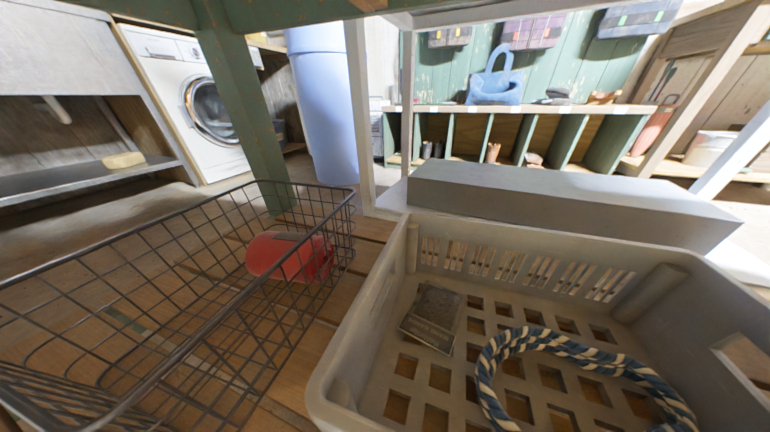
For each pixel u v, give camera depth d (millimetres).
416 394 228
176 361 137
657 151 1055
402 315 310
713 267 212
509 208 549
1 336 543
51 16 840
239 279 386
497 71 1463
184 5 370
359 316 178
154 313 332
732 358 265
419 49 1549
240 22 400
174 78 1197
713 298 207
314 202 1209
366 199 653
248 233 525
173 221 1043
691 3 1060
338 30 996
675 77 1217
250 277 396
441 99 1673
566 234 266
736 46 816
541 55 1346
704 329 209
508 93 1216
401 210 649
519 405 228
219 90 460
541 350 259
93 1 286
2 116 1063
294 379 252
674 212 417
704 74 896
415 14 620
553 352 258
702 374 205
